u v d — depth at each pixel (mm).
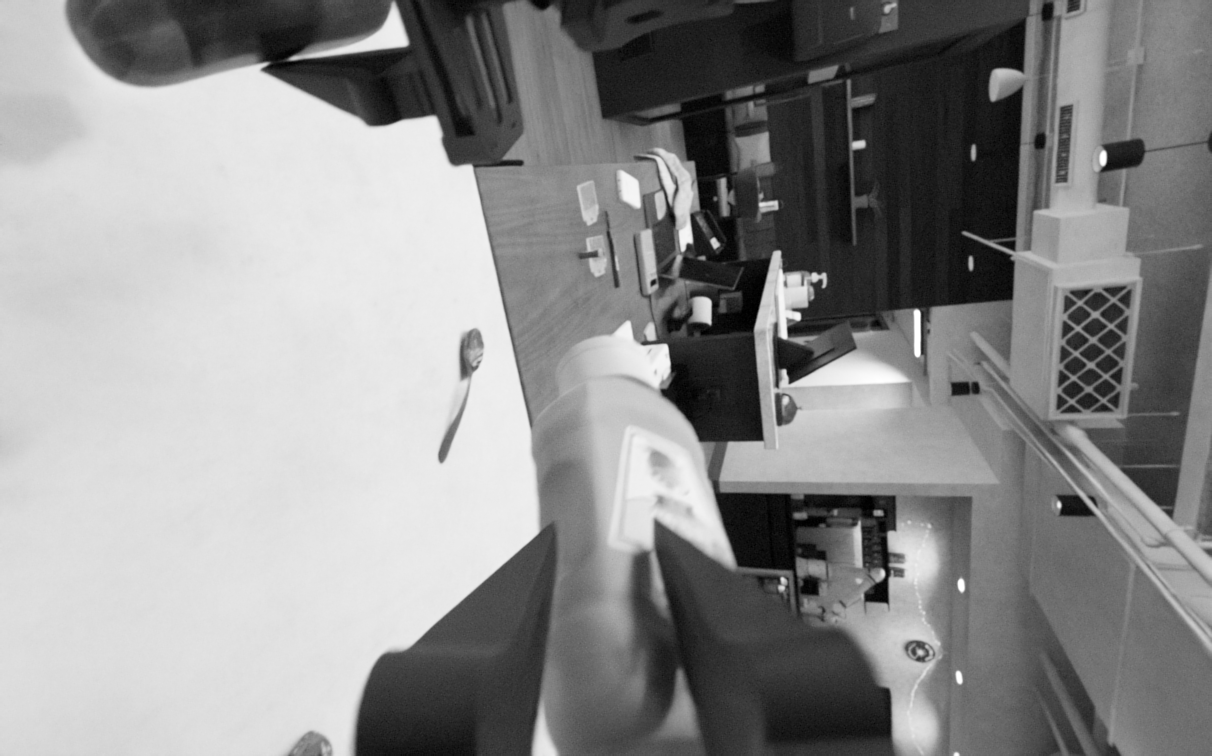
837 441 6455
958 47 3411
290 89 407
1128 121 4306
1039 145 4871
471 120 244
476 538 594
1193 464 3311
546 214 942
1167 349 4080
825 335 1525
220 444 344
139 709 295
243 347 362
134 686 294
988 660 5788
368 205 474
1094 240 3822
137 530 299
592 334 1111
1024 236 5640
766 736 84
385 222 492
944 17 2877
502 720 121
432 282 549
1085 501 3682
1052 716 5390
